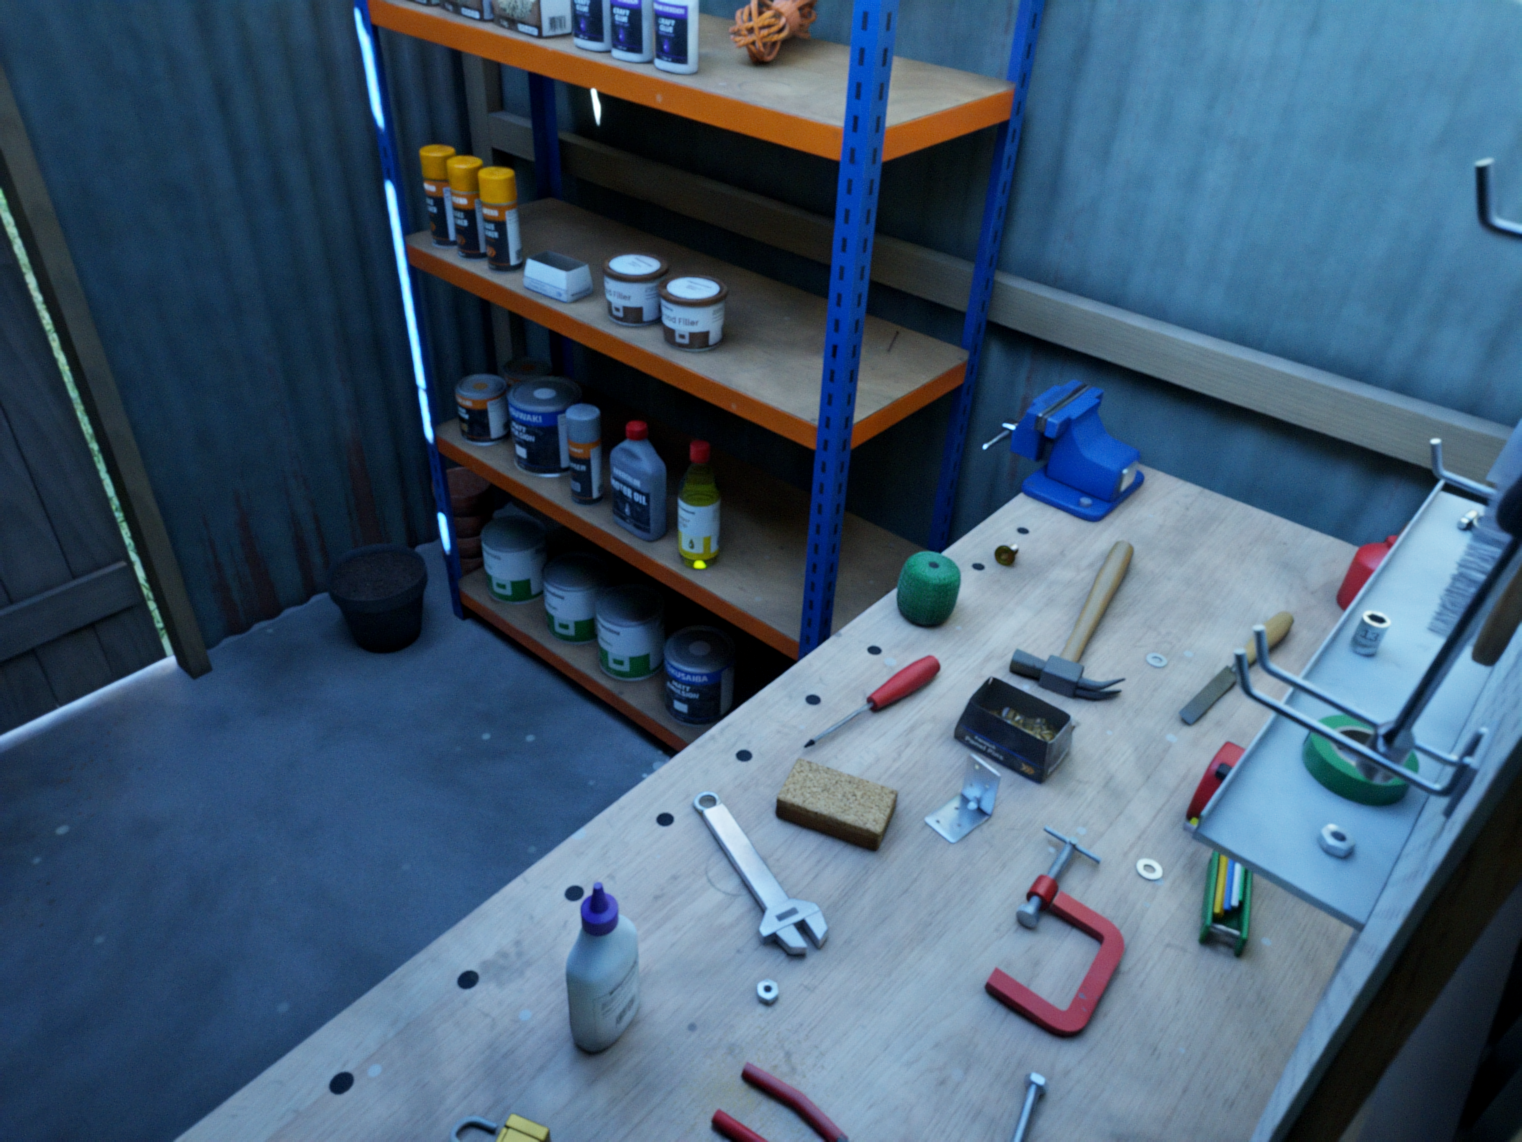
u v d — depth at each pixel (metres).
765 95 1.498
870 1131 0.864
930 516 2.191
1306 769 0.717
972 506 2.116
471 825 2.200
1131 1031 0.944
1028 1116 0.869
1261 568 1.510
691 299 1.769
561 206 2.369
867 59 1.323
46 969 1.916
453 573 2.632
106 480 3.142
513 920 1.002
